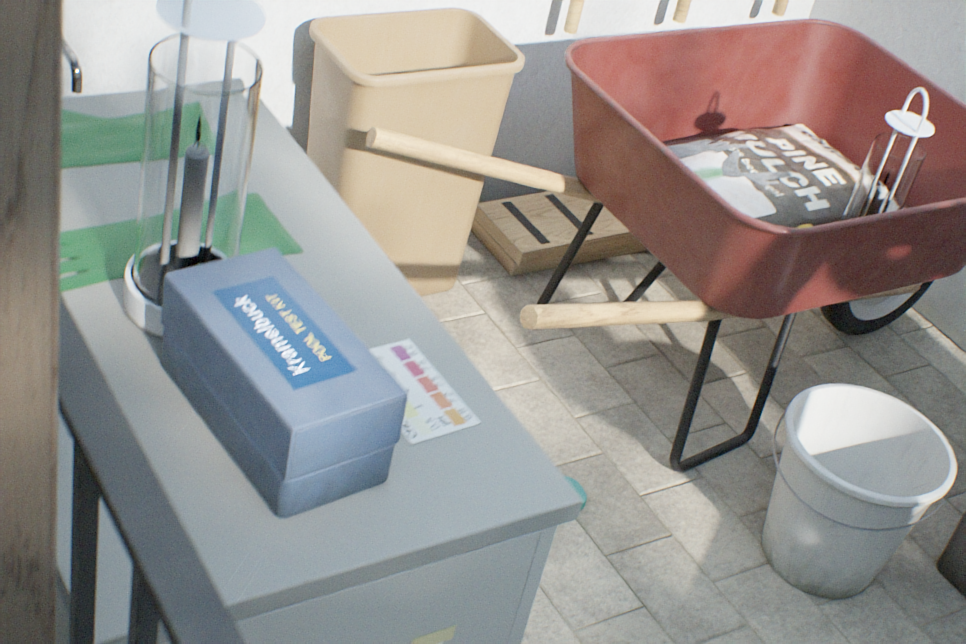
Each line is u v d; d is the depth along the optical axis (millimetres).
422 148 2545
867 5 3309
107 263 1379
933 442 2490
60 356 809
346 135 2655
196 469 1182
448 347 1377
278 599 1103
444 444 1265
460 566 1206
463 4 2908
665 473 2708
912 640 2480
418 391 1314
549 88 3176
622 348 3001
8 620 720
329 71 2659
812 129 3082
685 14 3135
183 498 1153
